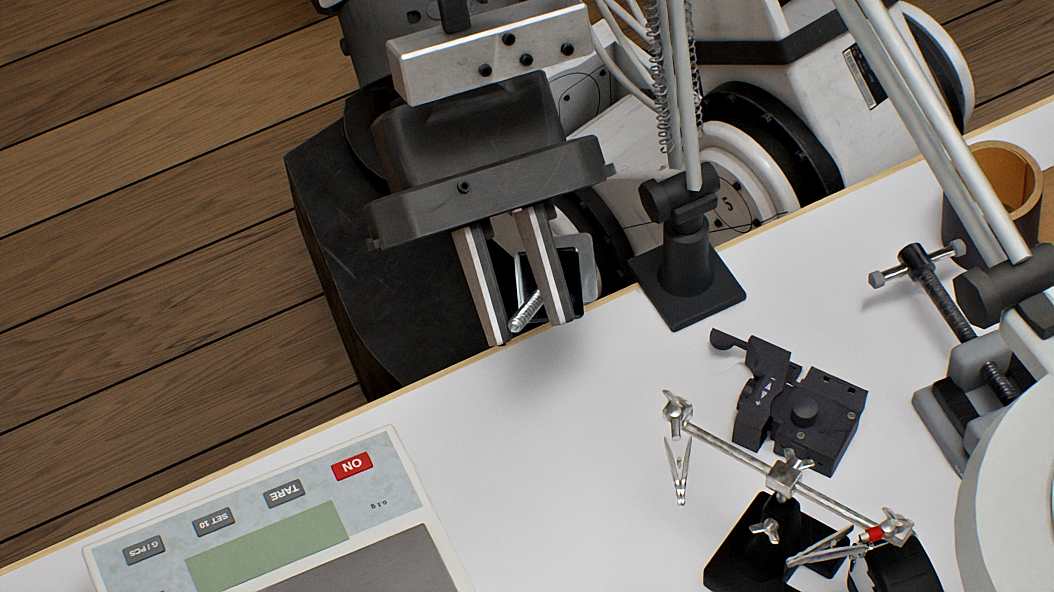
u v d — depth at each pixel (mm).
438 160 1033
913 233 1216
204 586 1055
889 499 1115
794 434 1118
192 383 2094
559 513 1121
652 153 1709
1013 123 1260
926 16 1503
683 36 1049
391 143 1034
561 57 973
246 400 2079
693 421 1150
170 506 1135
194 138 2280
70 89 2331
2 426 2076
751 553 1074
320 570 1042
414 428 1156
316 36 2359
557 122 1049
